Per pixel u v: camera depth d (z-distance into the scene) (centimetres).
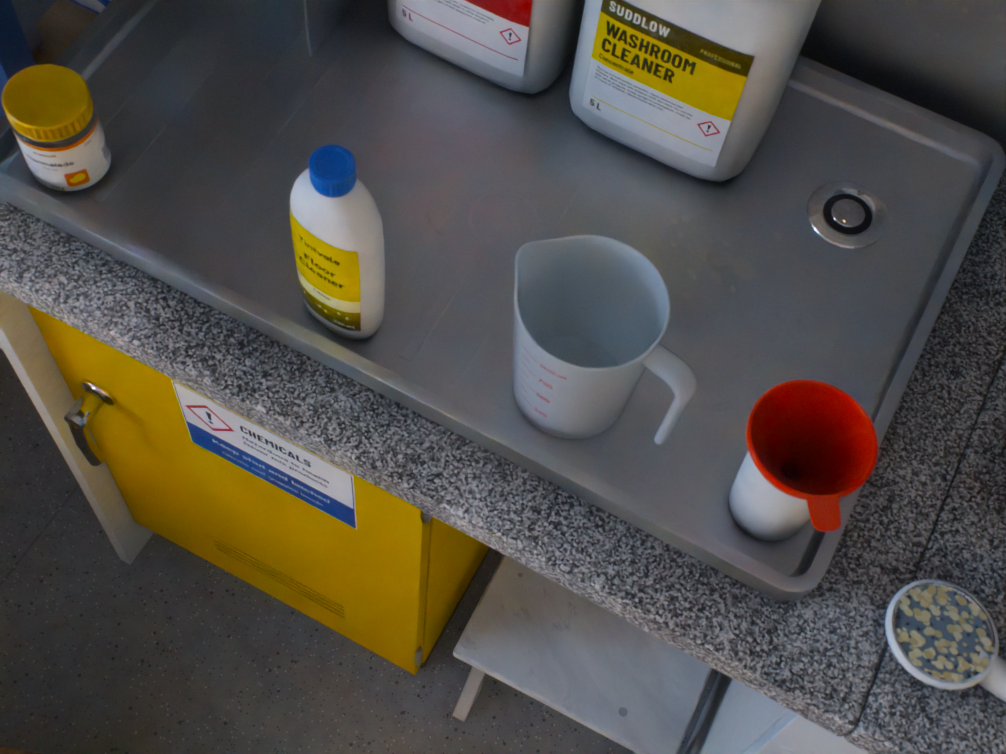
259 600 194.2
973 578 107.5
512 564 175.4
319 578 163.8
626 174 123.0
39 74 111.5
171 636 190.9
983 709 102.7
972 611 103.0
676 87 113.9
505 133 124.1
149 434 149.3
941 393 115.2
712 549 103.6
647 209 121.3
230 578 195.4
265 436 130.7
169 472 158.0
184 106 122.6
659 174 123.3
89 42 121.9
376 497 129.4
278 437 129.1
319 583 165.7
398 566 144.0
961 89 125.6
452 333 113.7
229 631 191.8
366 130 123.0
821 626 104.6
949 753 100.9
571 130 124.9
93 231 112.6
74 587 193.2
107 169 117.8
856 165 125.4
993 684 101.4
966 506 110.4
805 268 119.5
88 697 186.3
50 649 188.9
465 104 125.3
